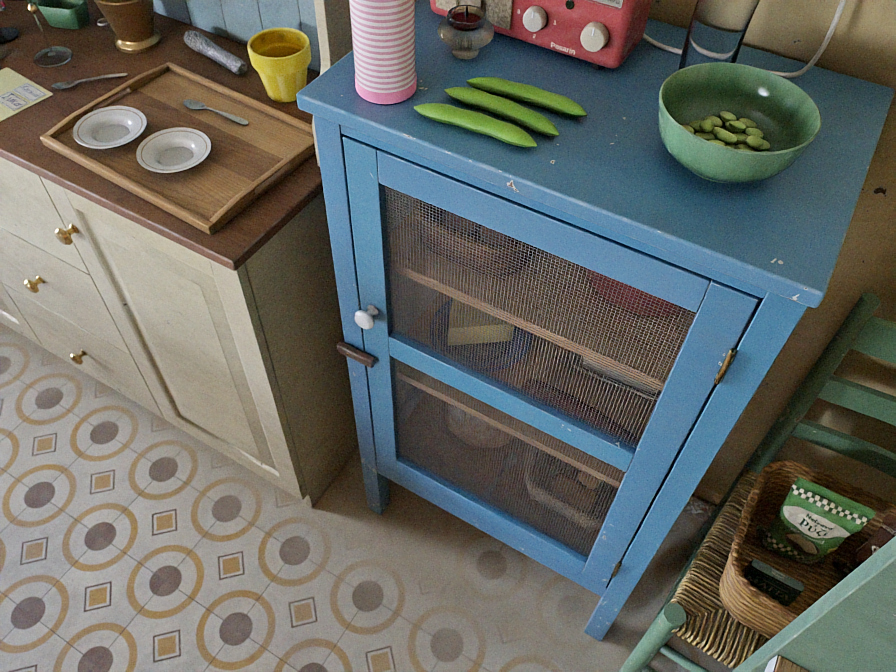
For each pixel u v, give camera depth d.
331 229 1.034
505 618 1.575
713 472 1.596
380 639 1.542
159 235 1.128
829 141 0.816
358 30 0.781
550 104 0.828
